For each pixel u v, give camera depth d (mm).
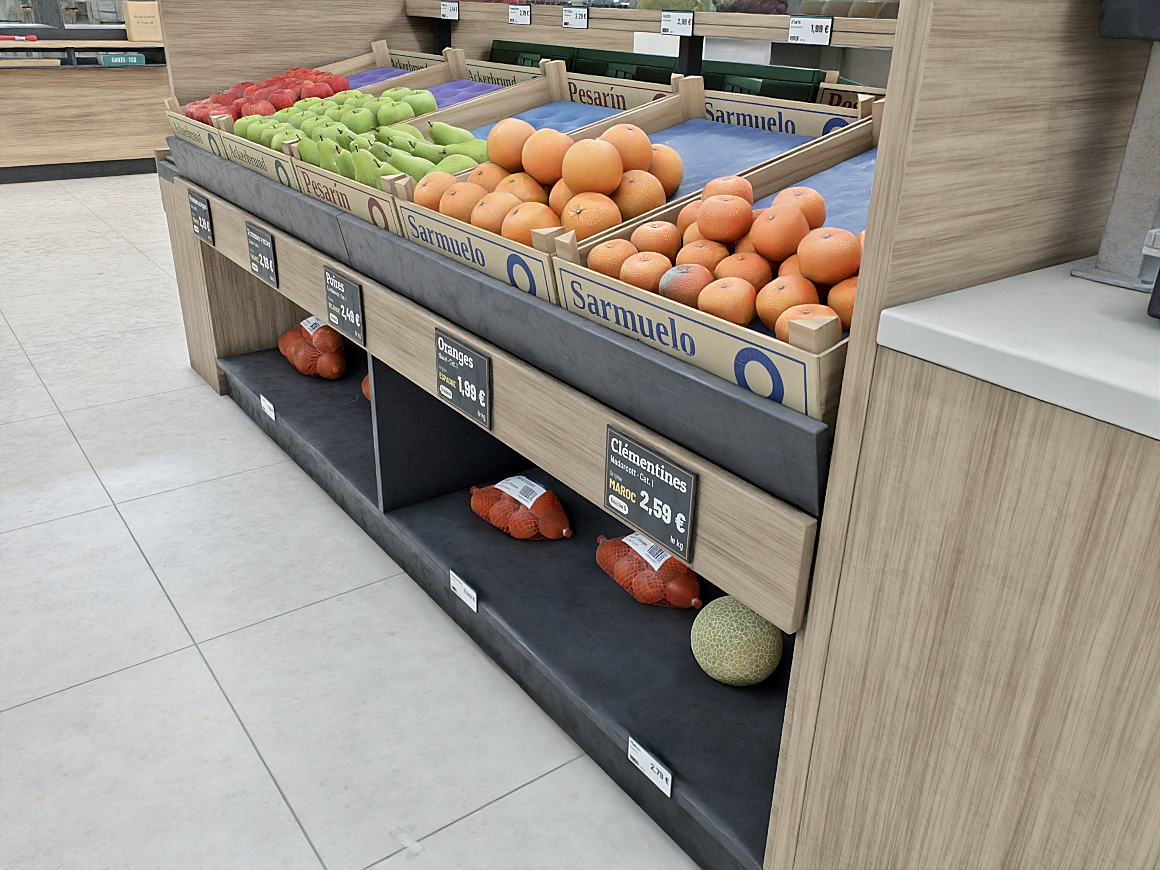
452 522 1813
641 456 1040
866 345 786
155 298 3455
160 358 2904
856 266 913
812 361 822
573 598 1594
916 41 688
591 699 1367
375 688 1556
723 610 1364
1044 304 783
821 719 936
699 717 1338
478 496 1819
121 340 3041
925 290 791
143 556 1899
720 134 1552
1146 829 687
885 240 748
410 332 1462
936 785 836
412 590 1813
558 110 1885
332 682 1567
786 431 859
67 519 2023
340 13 2479
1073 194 880
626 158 1244
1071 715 713
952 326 724
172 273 3759
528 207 1178
